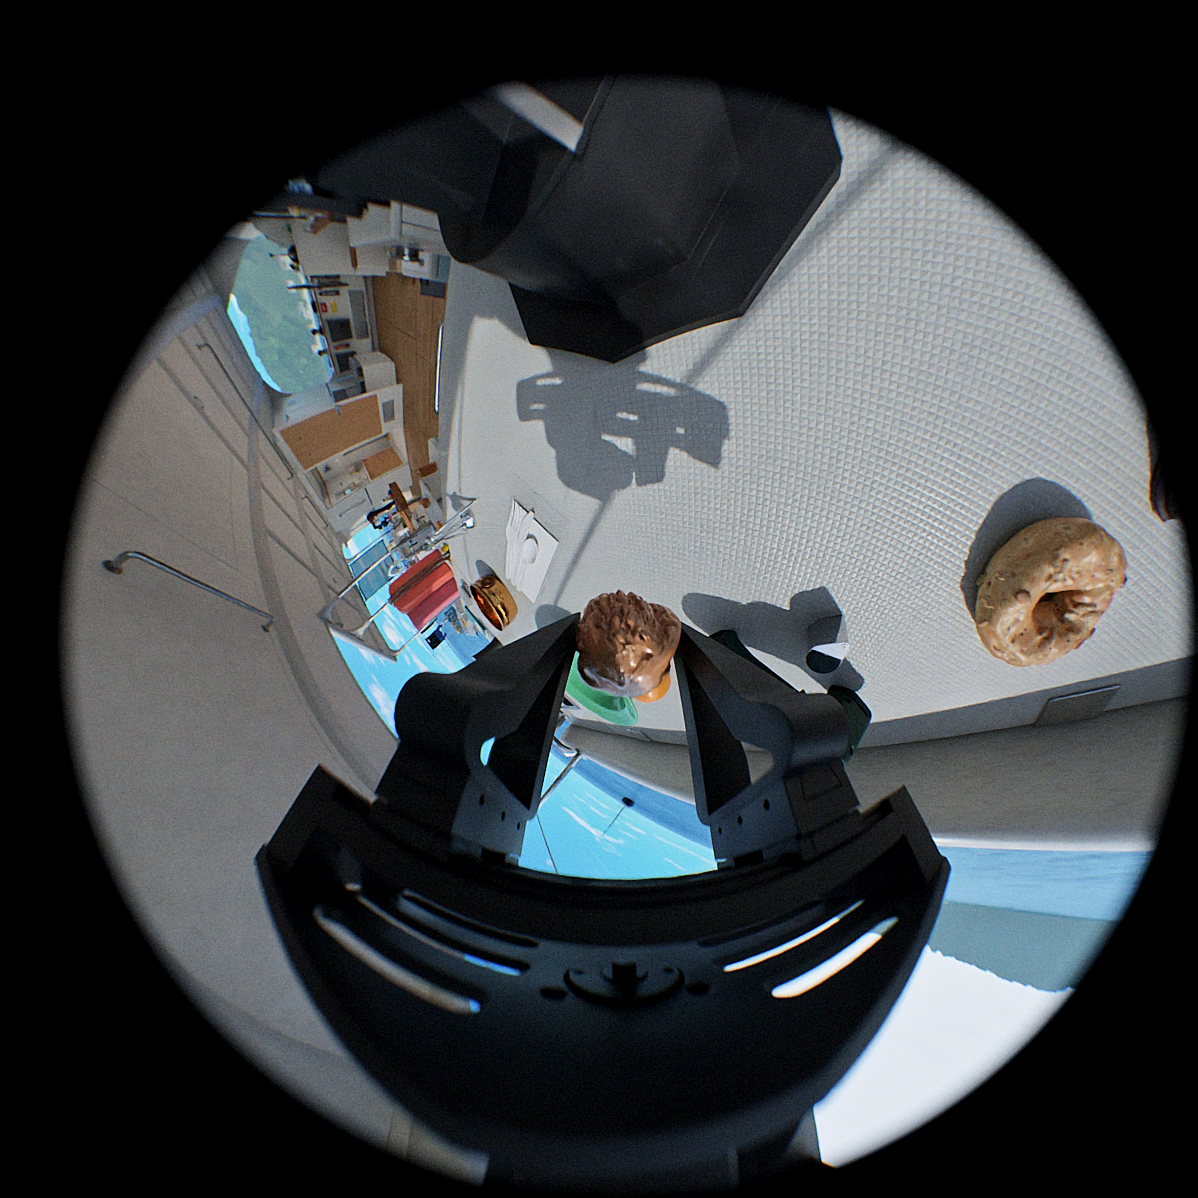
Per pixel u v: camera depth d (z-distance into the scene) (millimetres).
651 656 76
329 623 942
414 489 3044
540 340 69
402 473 2501
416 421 1465
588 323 54
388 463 2243
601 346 67
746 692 51
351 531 2414
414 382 938
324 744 401
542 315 51
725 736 71
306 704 398
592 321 53
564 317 52
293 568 562
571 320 54
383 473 2190
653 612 88
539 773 62
